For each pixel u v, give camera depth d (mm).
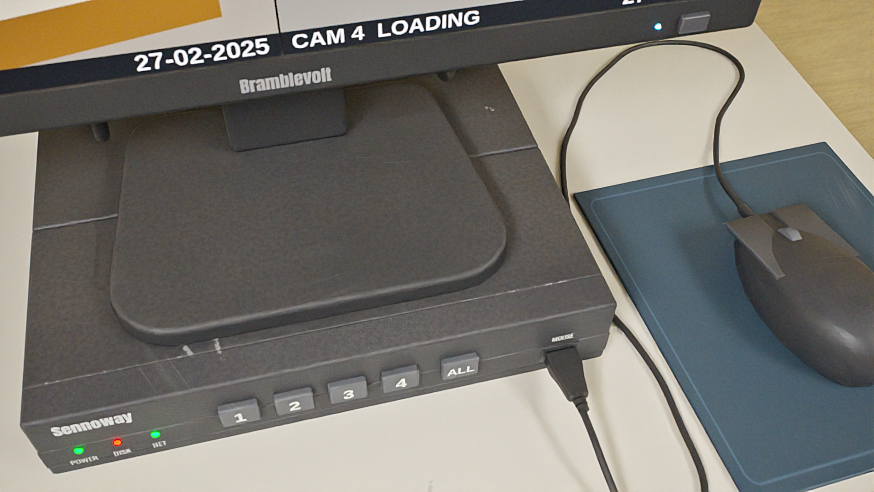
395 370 379
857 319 396
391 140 439
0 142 520
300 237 394
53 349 366
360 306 377
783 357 423
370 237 395
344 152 432
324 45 345
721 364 420
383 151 433
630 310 444
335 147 435
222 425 378
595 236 478
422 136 441
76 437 357
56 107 336
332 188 415
